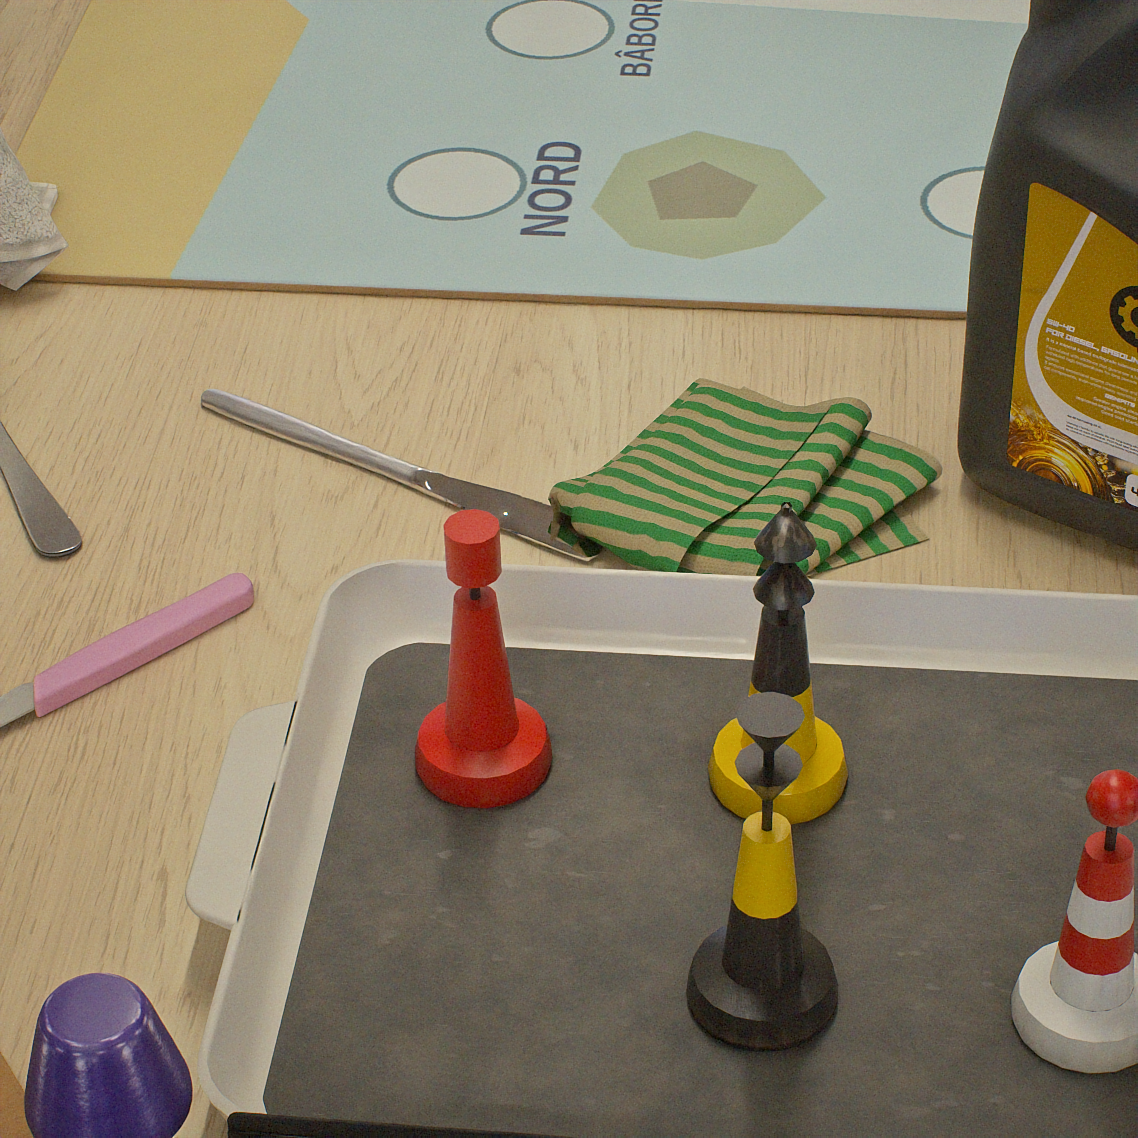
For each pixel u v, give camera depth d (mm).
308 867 1054
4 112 1500
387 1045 988
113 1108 786
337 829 1071
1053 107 1101
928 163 1430
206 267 1370
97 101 1494
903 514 1220
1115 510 1178
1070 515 1194
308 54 1528
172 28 1554
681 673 1135
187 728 1126
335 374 1310
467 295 1353
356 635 1147
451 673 1064
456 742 1078
